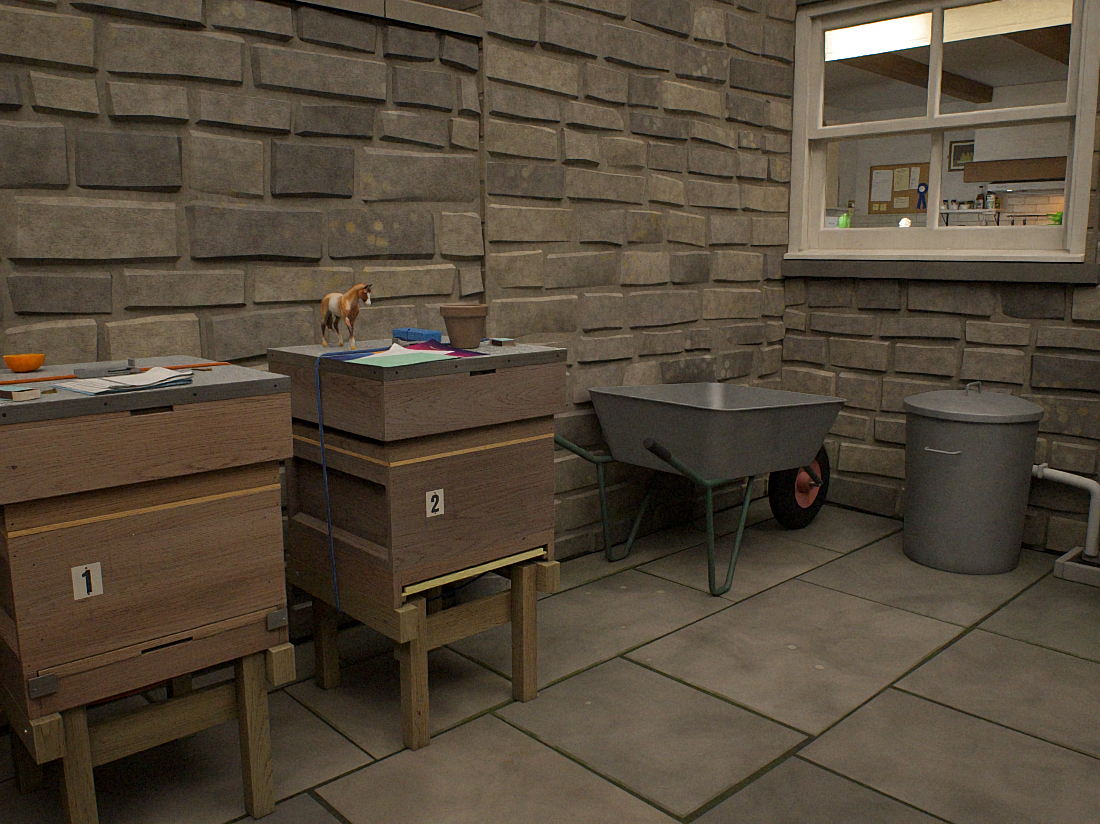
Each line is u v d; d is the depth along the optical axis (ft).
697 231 11.530
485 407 6.443
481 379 6.387
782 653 8.136
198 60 7.095
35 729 4.622
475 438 6.501
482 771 6.274
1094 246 10.066
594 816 5.761
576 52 9.744
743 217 12.199
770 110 12.215
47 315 6.632
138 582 4.972
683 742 6.648
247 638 5.468
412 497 6.185
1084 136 10.014
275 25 7.480
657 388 11.109
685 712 7.091
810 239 12.995
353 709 7.144
